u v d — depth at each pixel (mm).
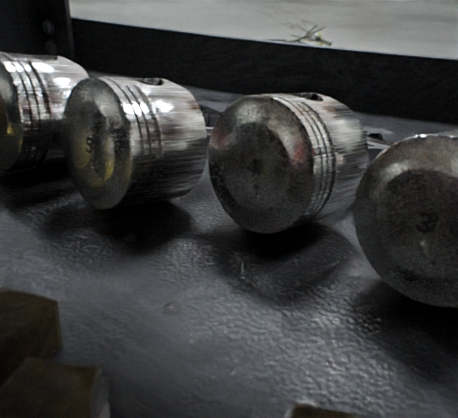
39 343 219
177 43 647
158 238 322
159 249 310
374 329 252
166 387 215
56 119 367
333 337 245
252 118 300
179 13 2802
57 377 186
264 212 306
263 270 294
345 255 311
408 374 227
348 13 3036
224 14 2842
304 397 213
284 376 222
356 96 576
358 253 314
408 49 2013
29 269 288
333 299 272
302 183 287
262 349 236
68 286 275
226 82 637
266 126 294
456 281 244
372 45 2083
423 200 249
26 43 722
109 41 688
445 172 239
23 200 363
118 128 306
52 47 716
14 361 207
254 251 312
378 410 209
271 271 293
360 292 278
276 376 222
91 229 329
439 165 241
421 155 247
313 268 297
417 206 251
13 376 186
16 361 208
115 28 677
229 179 320
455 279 244
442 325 257
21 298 225
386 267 270
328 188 295
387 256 266
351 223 348
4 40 694
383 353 238
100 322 250
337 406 210
